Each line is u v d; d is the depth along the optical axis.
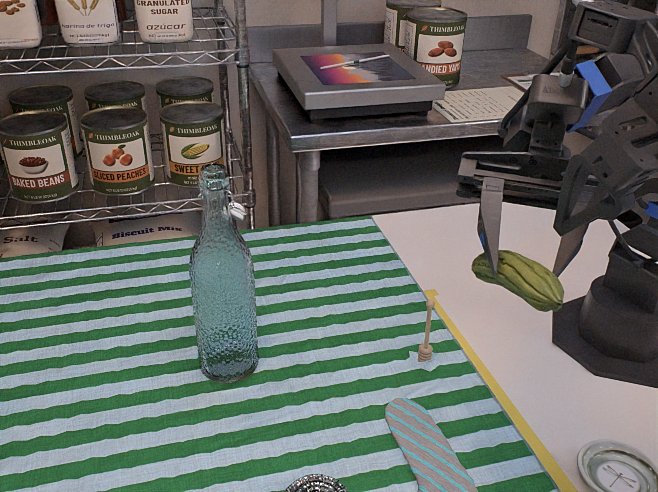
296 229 1.313
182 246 1.251
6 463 0.813
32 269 1.178
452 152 1.924
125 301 1.101
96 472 0.803
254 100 2.056
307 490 0.775
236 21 1.466
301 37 1.959
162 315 1.070
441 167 1.833
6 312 1.070
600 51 2.238
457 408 0.904
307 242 1.273
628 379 0.953
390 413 0.886
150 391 0.922
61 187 1.619
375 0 1.995
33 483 0.789
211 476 0.801
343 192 1.691
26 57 1.832
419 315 1.081
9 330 1.032
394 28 1.883
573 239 0.590
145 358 0.981
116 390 0.923
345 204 1.653
